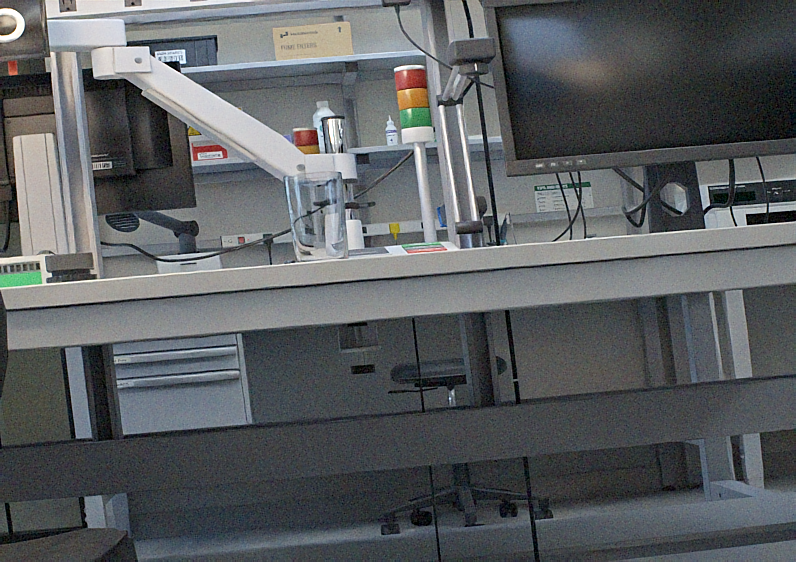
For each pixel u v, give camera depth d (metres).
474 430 2.425
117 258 5.196
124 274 5.195
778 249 1.608
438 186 5.289
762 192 4.846
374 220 5.267
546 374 5.287
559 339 5.296
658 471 5.296
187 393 4.451
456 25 5.320
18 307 1.539
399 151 4.978
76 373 4.423
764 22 2.233
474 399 2.472
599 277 1.592
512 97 2.217
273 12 2.549
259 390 5.211
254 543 4.840
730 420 2.457
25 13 2.146
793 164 5.388
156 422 4.441
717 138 2.209
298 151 2.381
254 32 5.266
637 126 2.211
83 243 2.470
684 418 2.451
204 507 5.178
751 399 2.461
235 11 2.542
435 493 4.824
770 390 2.464
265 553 2.834
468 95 5.312
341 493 5.215
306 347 5.230
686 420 2.451
